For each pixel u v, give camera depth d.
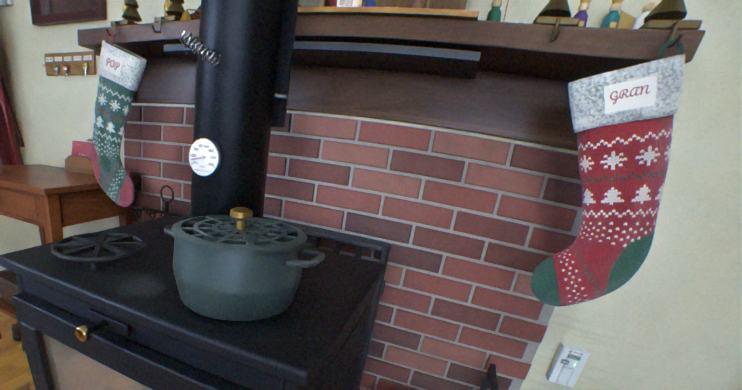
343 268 0.757
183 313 0.492
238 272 0.449
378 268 0.787
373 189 1.029
